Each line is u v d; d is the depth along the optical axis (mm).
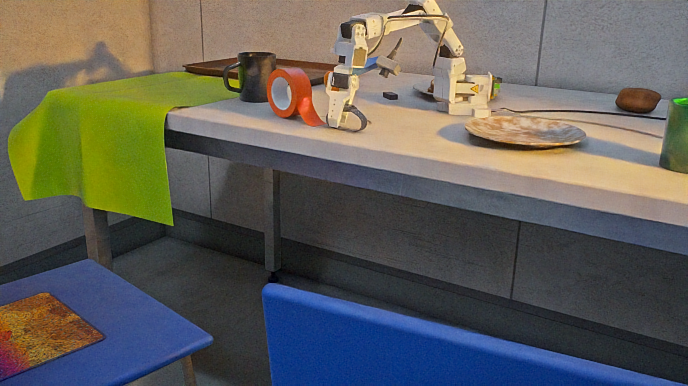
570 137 1053
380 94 1462
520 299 1836
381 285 2079
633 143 1071
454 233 1891
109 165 1332
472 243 1869
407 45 1809
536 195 892
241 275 2251
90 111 1326
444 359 403
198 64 1754
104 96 1342
